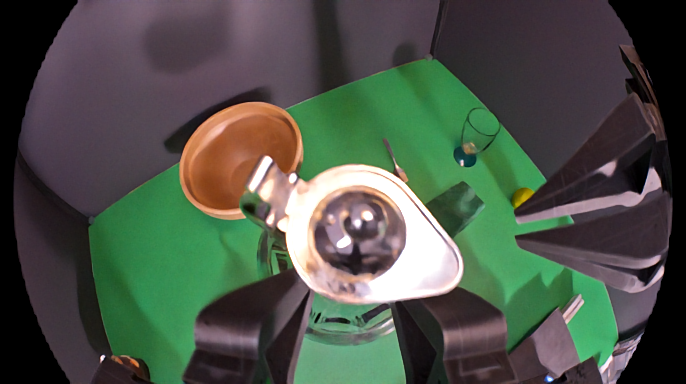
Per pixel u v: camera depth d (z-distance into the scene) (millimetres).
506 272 574
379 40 728
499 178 676
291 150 639
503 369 56
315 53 673
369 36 701
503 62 623
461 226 607
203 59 527
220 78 594
